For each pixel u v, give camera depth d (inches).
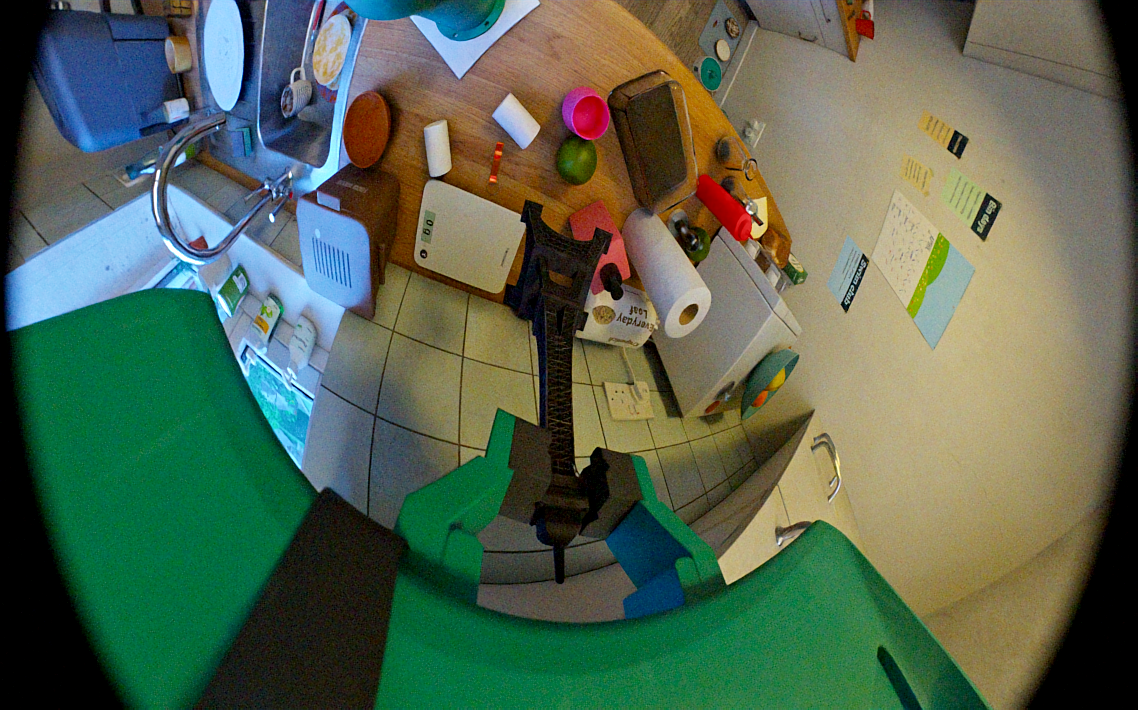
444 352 17.13
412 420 12.31
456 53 12.05
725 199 18.14
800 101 27.40
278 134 8.12
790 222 30.93
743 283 20.48
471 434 14.30
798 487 6.41
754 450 27.98
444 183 16.39
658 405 25.80
